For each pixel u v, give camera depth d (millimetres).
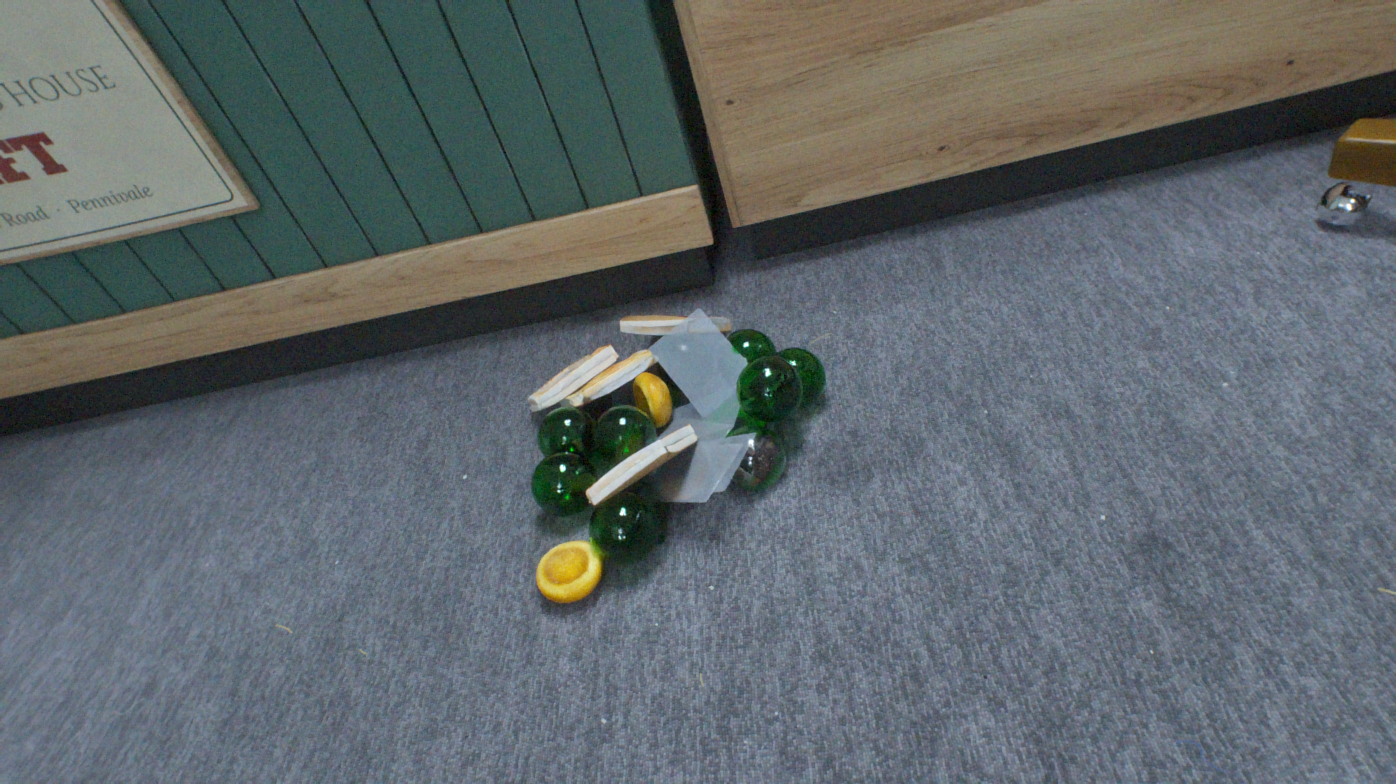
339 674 985
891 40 1136
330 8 1060
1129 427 977
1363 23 1153
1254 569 825
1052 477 951
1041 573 870
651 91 1137
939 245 1307
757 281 1352
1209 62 1174
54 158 1162
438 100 1137
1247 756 714
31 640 1144
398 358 1428
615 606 960
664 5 1273
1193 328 1064
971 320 1167
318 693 973
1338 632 768
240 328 1347
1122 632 809
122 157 1163
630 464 950
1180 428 961
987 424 1027
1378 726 711
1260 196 1215
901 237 1346
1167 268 1152
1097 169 1313
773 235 1364
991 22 1127
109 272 1289
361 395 1374
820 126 1208
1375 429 906
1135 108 1211
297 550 1149
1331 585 799
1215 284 1110
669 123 1166
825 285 1302
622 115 1157
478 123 1158
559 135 1178
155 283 1304
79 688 1064
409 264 1282
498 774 851
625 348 1305
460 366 1370
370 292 1312
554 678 913
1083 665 795
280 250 1274
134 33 1064
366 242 1270
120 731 1002
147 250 1267
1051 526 907
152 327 1340
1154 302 1112
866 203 1333
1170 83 1190
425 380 1364
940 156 1245
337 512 1185
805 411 1114
